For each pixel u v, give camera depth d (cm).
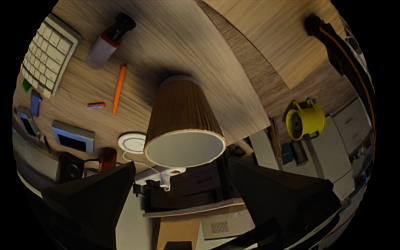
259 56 99.8
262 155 124.8
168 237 61.8
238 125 35.5
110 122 28.4
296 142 235.4
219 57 20.4
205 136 23.2
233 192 126.2
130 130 31.6
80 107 23.4
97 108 24.6
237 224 73.3
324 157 165.4
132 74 20.6
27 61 7.9
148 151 18.4
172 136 24.3
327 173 152.0
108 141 34.0
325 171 155.8
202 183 66.8
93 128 29.1
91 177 7.1
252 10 21.9
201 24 16.0
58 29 9.2
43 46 9.0
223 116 31.9
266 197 6.9
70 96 20.7
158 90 21.8
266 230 5.1
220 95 26.8
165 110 16.8
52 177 36.9
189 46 18.5
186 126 14.8
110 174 8.1
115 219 7.7
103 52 14.2
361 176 110.4
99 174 7.8
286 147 239.2
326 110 175.4
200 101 18.6
